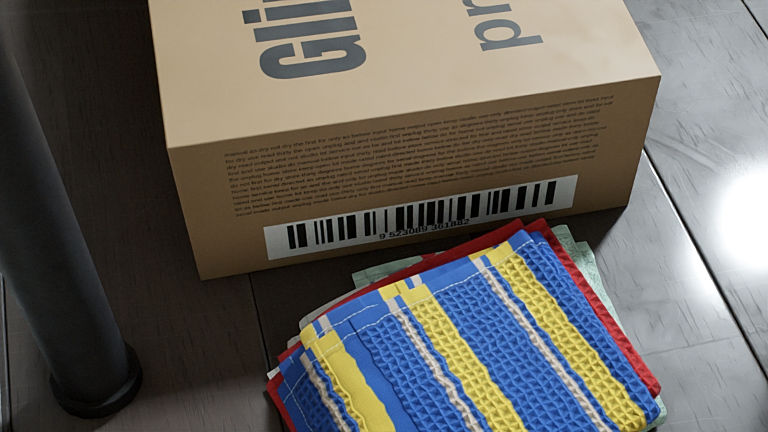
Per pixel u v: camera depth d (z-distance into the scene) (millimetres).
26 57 759
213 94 586
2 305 632
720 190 733
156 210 684
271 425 597
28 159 443
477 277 612
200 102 581
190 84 589
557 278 610
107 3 800
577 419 562
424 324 589
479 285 608
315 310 625
